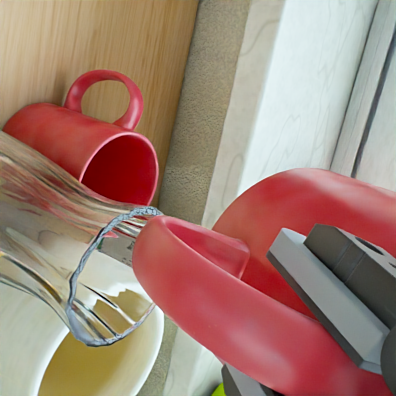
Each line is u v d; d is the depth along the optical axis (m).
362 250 0.091
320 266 0.095
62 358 0.442
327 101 0.466
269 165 0.417
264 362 0.087
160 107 0.518
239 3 0.491
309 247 0.103
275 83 0.382
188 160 0.544
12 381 0.315
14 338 0.319
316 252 0.100
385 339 0.074
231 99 0.389
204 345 0.094
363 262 0.089
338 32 0.437
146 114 0.506
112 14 0.432
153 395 0.605
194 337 0.095
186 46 0.519
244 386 0.098
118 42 0.447
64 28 0.400
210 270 0.096
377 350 0.077
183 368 0.441
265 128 0.392
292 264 0.099
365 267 0.089
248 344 0.088
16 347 0.316
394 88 0.489
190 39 0.521
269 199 0.158
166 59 0.502
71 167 0.336
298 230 0.139
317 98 0.447
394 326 0.074
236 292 0.092
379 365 0.079
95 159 0.432
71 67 0.417
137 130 0.503
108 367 0.428
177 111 0.548
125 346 0.429
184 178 0.550
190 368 0.436
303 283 0.095
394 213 0.129
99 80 0.406
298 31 0.383
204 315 0.093
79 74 0.426
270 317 0.088
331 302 0.087
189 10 0.505
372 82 0.490
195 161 0.539
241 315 0.089
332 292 0.088
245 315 0.089
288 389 0.087
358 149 0.524
